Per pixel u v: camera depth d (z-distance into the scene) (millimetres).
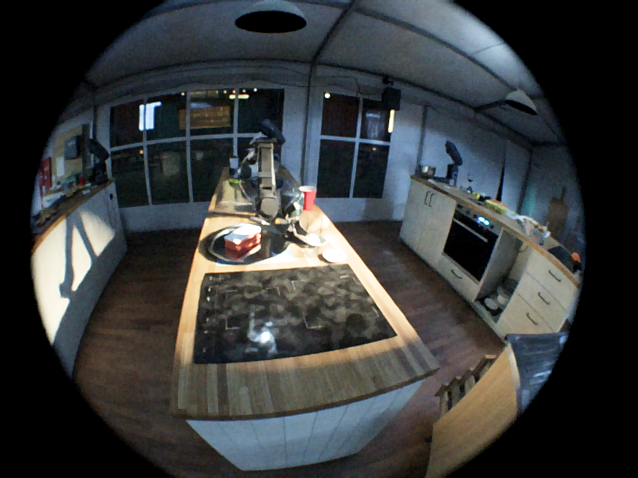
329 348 572
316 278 836
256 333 598
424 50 1985
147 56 1738
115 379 1069
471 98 2951
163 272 2249
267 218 887
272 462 710
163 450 744
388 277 2483
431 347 1632
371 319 670
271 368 510
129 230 2950
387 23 1618
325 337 604
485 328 1758
